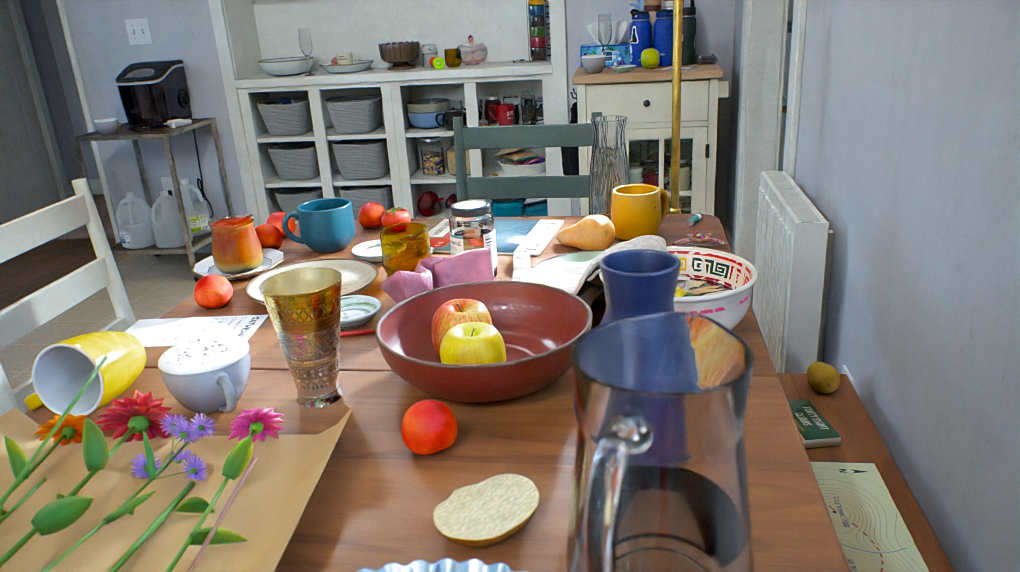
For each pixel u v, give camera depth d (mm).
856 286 1536
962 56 1039
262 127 3996
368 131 3821
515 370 813
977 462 998
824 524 652
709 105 3041
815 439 1283
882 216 1375
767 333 1938
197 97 3826
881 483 1186
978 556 996
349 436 830
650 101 3068
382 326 931
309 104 3897
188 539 654
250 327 1129
